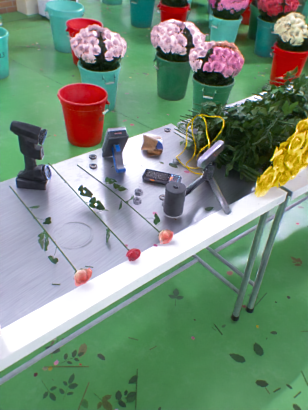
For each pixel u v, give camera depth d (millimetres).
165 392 2039
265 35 5379
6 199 1677
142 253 1506
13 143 3564
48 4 5008
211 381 2099
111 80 3915
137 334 2260
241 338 2294
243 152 1945
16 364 2093
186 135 2037
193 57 3721
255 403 2039
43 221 1597
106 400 1988
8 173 3245
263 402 2046
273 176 1781
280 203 1866
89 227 1590
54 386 2021
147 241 1557
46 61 4899
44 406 1954
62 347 2174
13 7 6017
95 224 1605
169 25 4058
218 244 2829
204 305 2438
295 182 1917
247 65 5295
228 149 1901
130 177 1854
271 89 2330
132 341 2227
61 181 1793
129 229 1599
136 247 1529
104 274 1419
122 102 4298
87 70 3814
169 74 4220
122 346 2201
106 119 4007
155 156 1998
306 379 2154
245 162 2017
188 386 2070
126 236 1568
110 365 2119
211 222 1663
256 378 2132
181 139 2135
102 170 1877
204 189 1829
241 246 2832
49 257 1424
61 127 3827
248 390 2082
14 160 3381
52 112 4021
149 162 1955
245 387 2092
